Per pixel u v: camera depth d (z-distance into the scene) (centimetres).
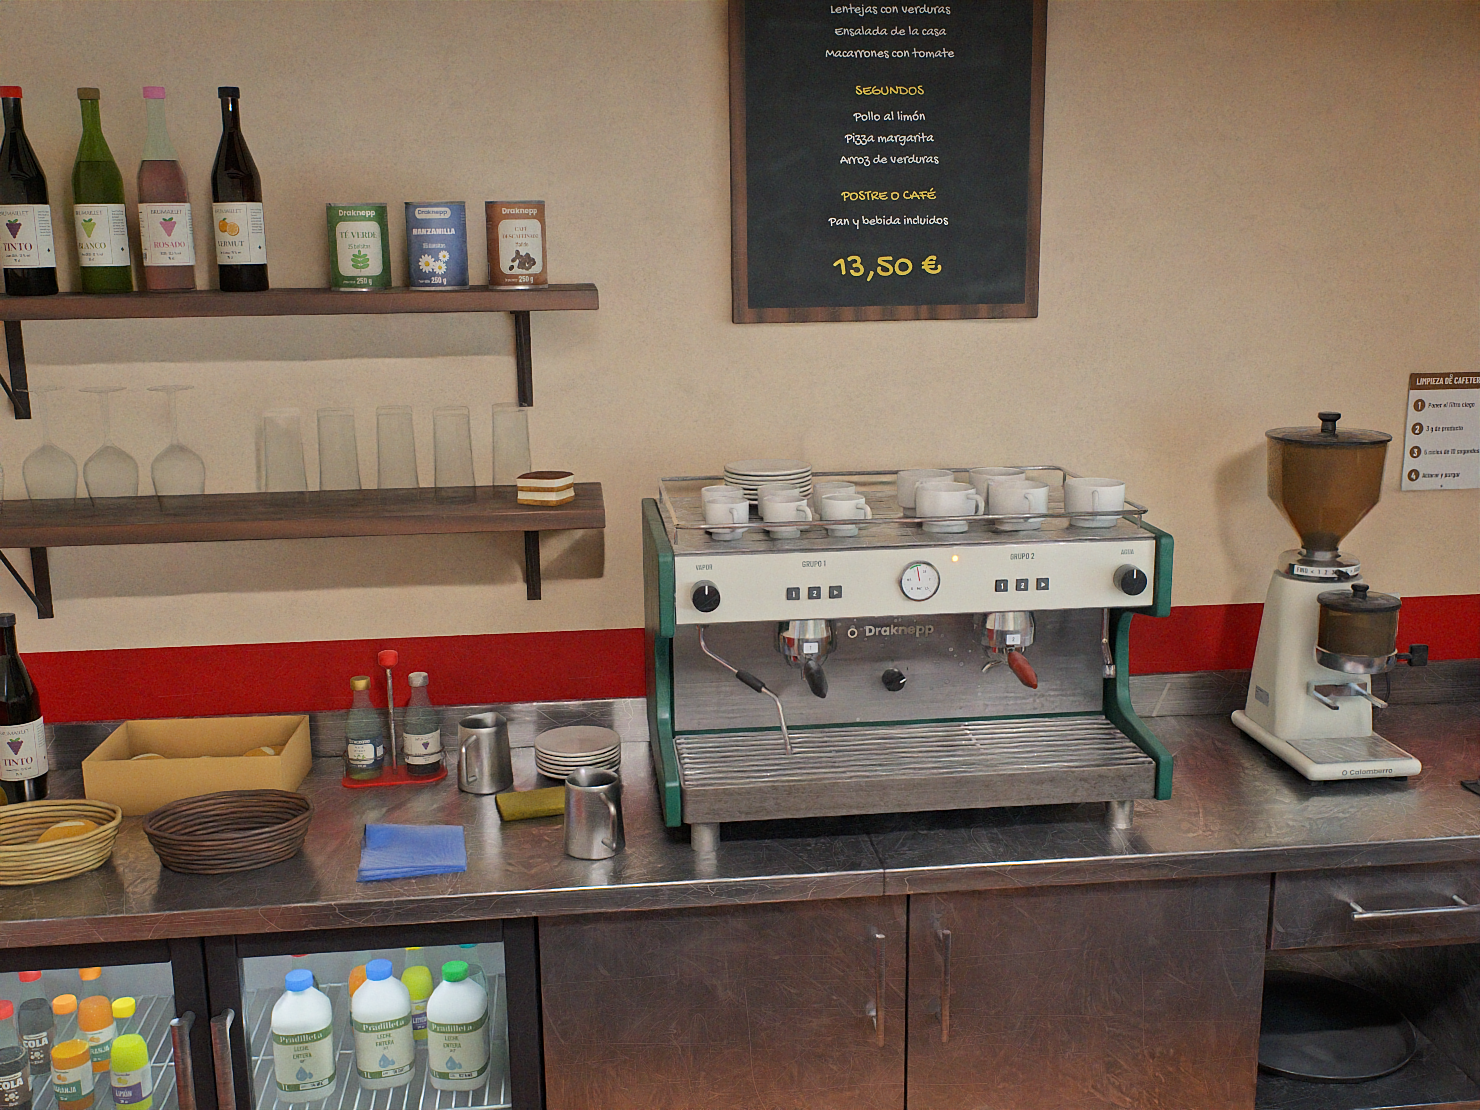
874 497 248.4
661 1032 214.5
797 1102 219.2
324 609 254.2
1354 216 259.3
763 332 252.4
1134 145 252.6
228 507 234.5
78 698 252.9
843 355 254.7
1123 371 260.7
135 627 251.4
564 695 262.0
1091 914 218.0
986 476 230.7
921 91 244.2
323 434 248.0
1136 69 249.9
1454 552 274.7
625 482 255.2
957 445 260.2
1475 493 272.7
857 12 240.5
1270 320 261.6
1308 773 236.7
